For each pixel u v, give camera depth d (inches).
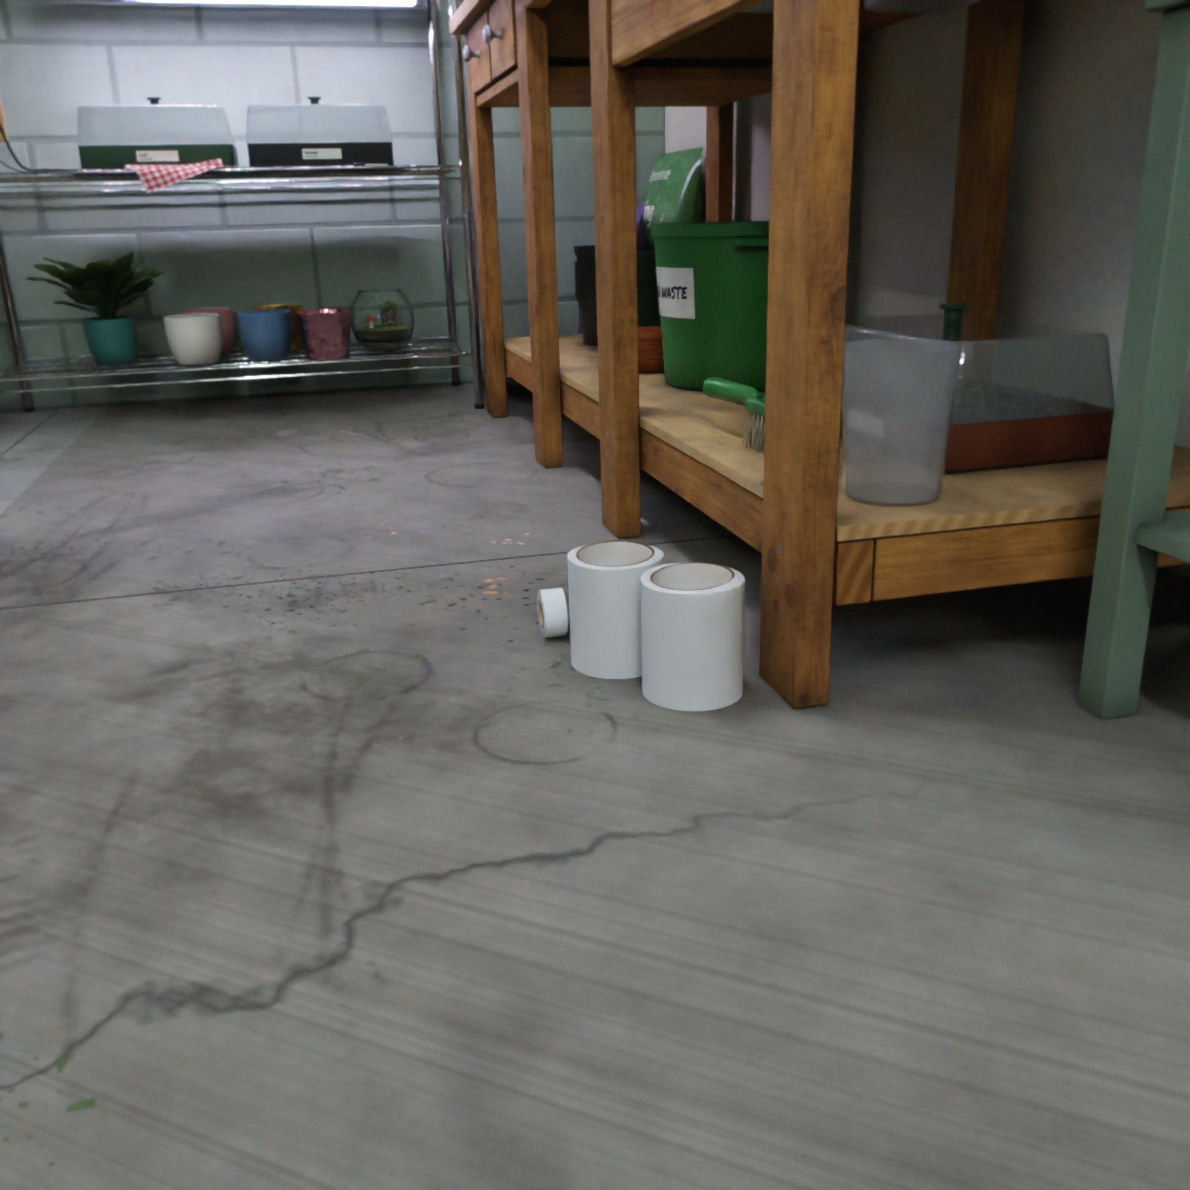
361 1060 25.25
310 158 104.58
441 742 40.51
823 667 42.02
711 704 42.39
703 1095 23.98
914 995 26.84
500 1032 26.00
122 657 49.37
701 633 41.37
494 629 51.50
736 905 30.52
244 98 114.35
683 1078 24.47
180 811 36.23
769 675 44.27
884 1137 22.77
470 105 99.12
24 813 36.37
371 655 48.82
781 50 37.25
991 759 38.16
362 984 27.77
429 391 123.61
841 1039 25.49
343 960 28.69
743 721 41.52
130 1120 23.73
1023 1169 21.92
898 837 33.59
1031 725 40.57
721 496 51.96
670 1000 26.90
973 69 64.35
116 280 105.66
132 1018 26.79
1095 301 60.63
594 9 58.14
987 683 44.23
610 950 28.79
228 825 35.30
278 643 50.51
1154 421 37.31
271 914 30.69
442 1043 25.70
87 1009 27.15
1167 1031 25.46
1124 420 37.99
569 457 87.80
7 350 116.01
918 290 77.87
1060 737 39.59
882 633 49.72
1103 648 40.27
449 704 43.67
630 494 64.59
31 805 36.86
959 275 67.91
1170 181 34.88
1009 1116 23.21
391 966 28.41
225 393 122.72
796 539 40.31
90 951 29.32
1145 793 35.70
